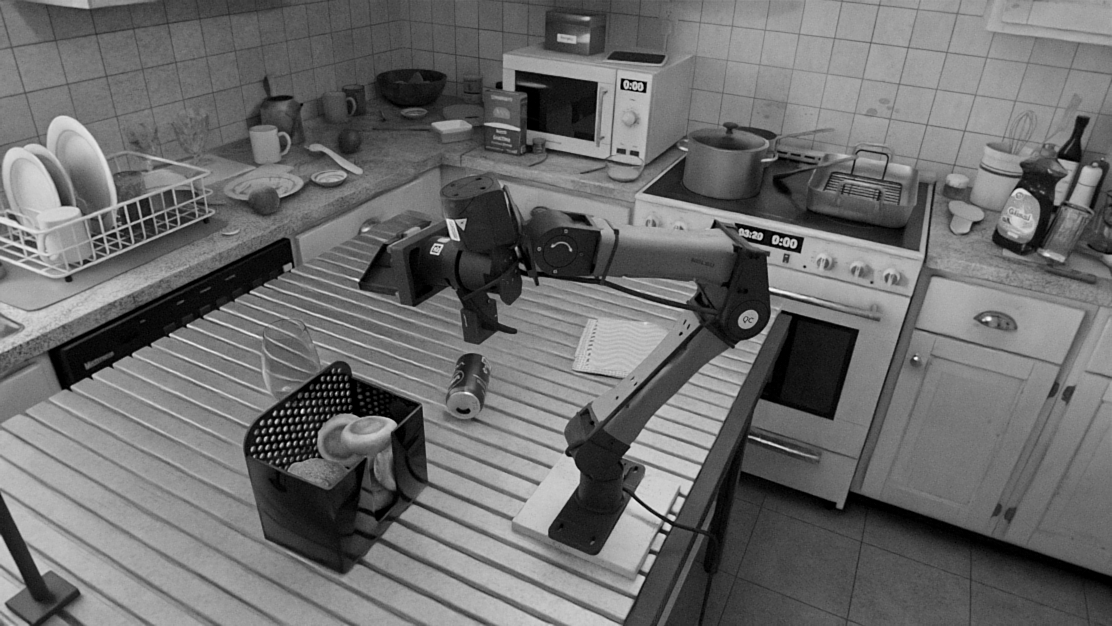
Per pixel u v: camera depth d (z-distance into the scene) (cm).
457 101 283.5
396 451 95.3
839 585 197.8
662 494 104.1
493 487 107.0
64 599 84.6
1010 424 183.4
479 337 81.9
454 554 95.1
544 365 135.6
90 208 159.6
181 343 136.1
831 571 202.0
